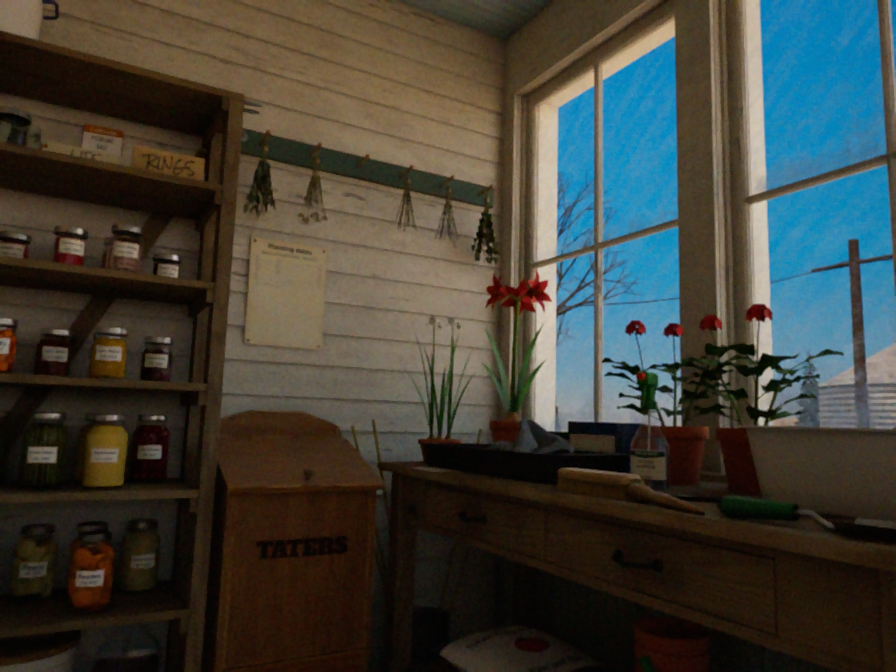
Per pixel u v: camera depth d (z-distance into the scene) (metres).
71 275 1.555
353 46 2.314
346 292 2.203
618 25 2.105
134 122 1.926
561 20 2.341
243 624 1.601
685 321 1.737
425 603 2.234
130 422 1.839
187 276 1.955
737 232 1.688
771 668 1.450
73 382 1.500
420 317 2.339
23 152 1.497
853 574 0.792
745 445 1.300
